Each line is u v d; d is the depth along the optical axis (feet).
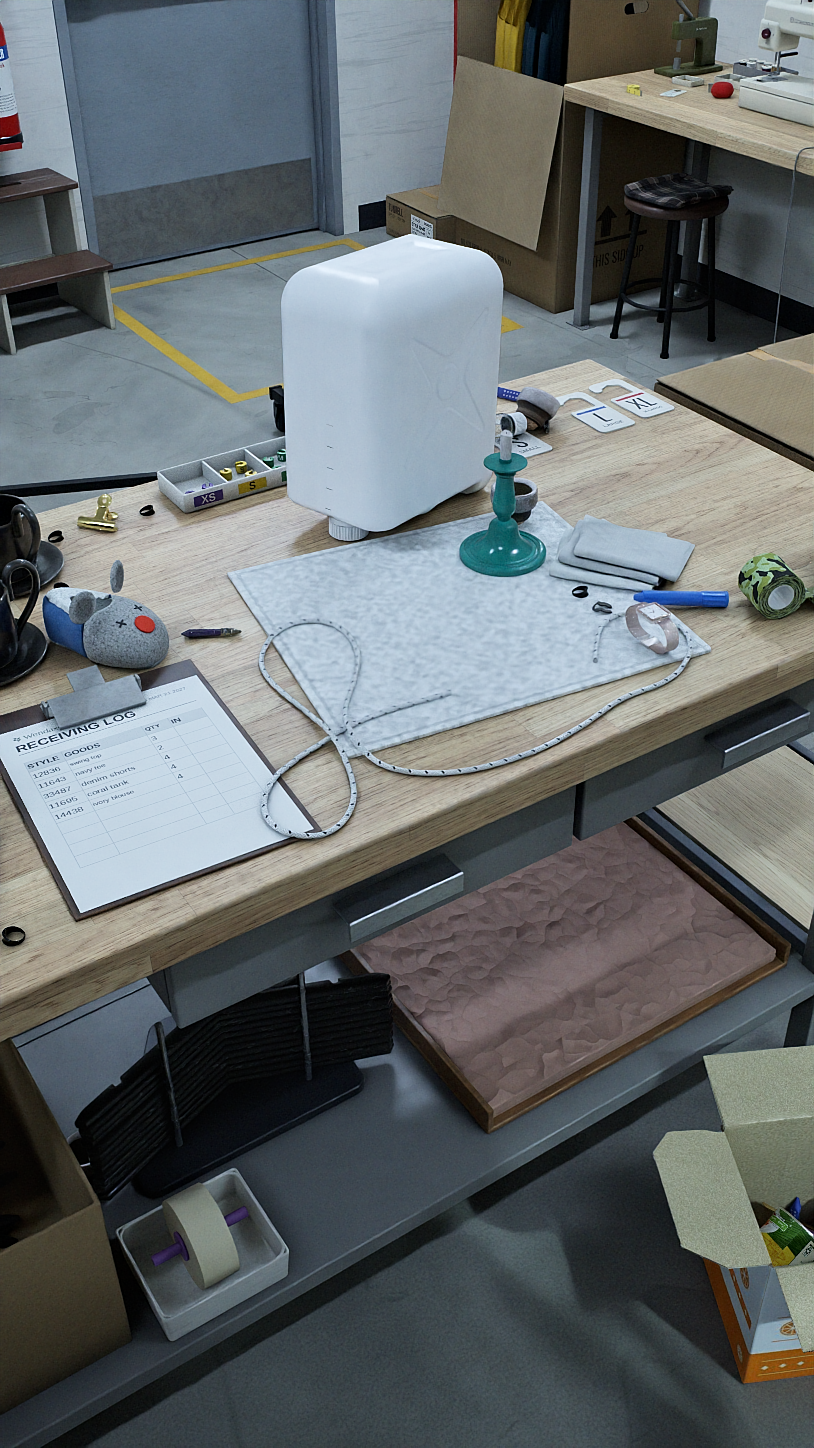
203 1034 5.748
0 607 4.679
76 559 5.417
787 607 4.995
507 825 4.613
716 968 6.529
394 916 4.341
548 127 14.571
